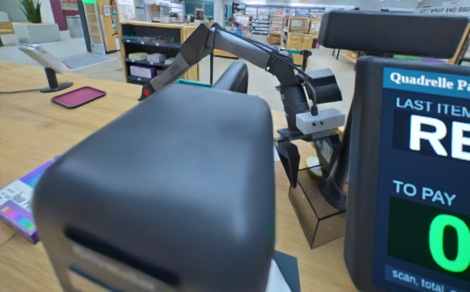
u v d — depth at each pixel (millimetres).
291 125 309
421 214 132
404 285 130
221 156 53
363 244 139
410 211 133
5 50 3681
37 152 376
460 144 131
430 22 206
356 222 145
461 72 136
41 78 743
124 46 2095
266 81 2862
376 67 149
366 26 223
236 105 84
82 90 655
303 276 219
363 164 146
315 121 243
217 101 86
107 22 3797
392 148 140
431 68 141
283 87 342
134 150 53
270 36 6766
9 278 203
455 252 126
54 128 451
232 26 4359
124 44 2092
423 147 136
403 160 138
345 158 288
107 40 3842
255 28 10383
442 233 128
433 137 135
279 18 6843
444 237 128
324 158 306
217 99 88
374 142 144
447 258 126
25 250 227
